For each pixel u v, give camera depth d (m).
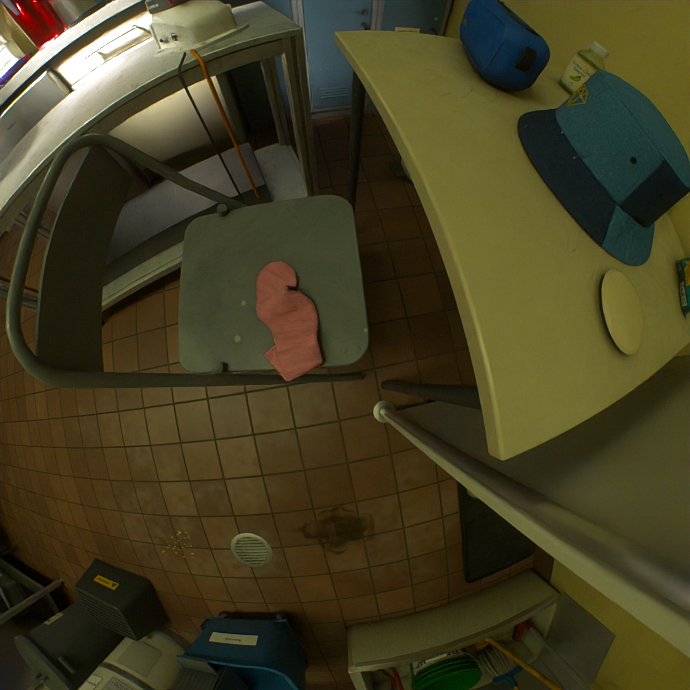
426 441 0.417
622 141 0.115
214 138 0.898
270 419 0.907
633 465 0.125
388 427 0.898
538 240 0.206
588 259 0.204
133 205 0.770
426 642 0.580
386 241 0.993
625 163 0.128
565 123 0.165
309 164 0.672
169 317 0.965
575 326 0.194
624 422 0.201
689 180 0.083
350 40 0.262
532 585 0.663
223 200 0.502
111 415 0.911
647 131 0.084
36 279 1.022
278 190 0.869
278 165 0.887
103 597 0.565
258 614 0.781
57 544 0.789
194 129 0.816
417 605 0.781
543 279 0.201
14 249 1.078
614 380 0.186
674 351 0.187
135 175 0.891
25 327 0.981
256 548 0.835
